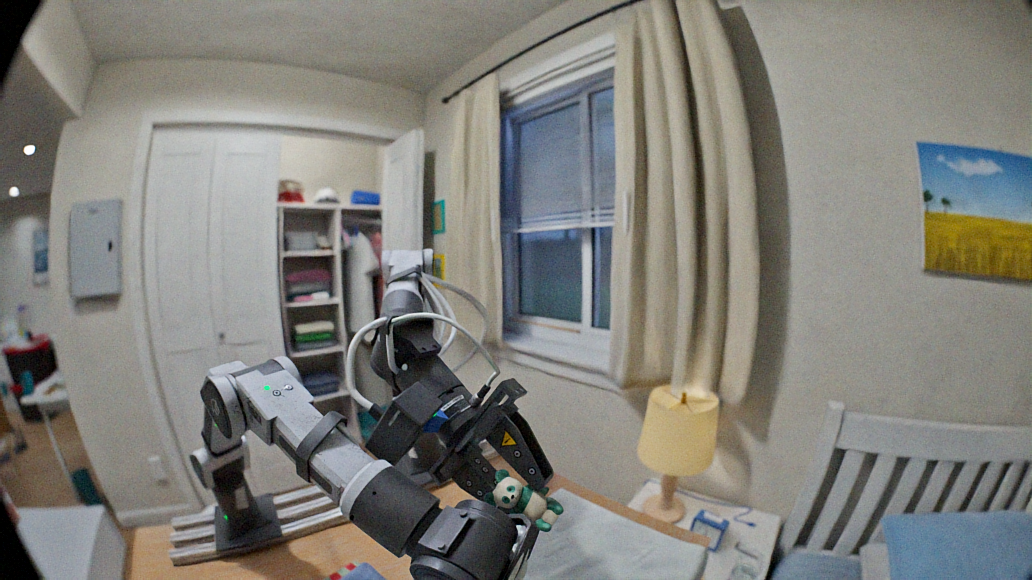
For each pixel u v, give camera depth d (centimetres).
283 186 160.0
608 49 95.0
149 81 62.9
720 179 71.4
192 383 102.2
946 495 29.2
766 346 72.5
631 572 35.8
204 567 21.5
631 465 103.2
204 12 56.4
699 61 68.1
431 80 167.2
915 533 24.7
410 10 102.4
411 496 19.6
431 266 56.1
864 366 53.7
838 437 53.8
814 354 63.4
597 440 112.9
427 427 28.8
